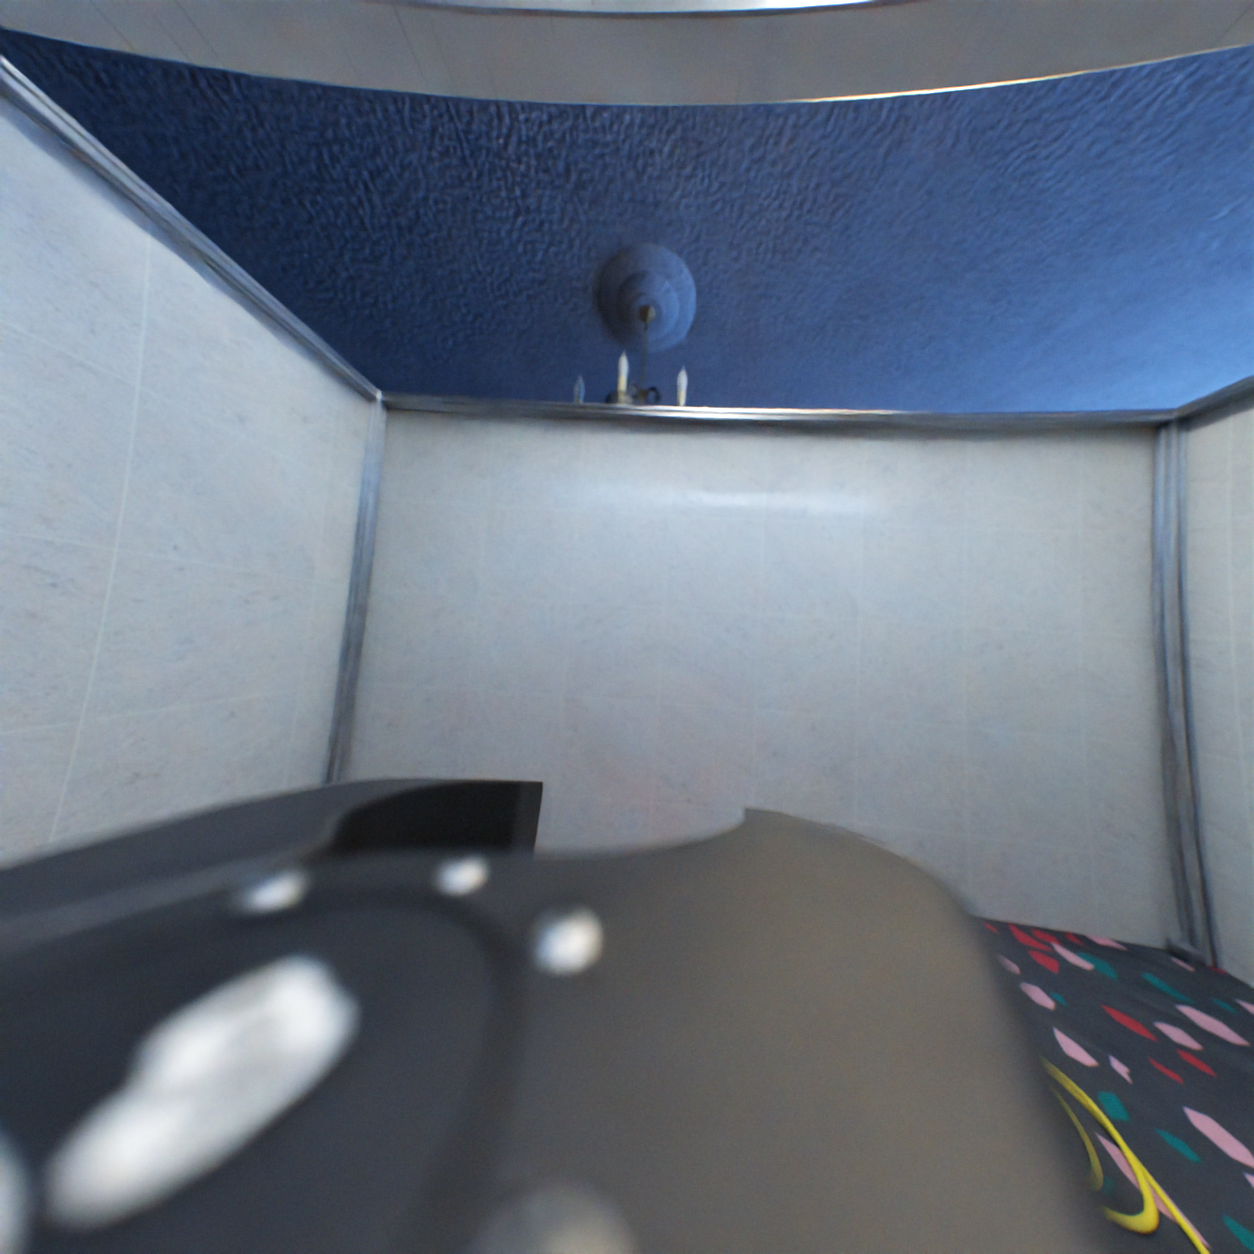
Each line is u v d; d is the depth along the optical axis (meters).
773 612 0.617
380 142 0.963
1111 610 0.597
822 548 0.622
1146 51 0.273
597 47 0.270
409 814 0.054
